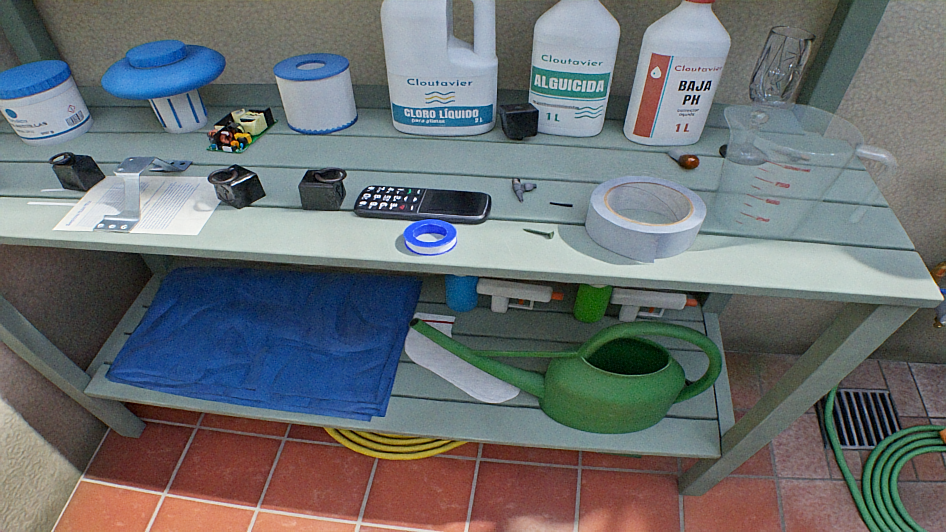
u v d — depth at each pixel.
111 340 1.215
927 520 1.095
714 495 1.176
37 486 1.079
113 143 0.802
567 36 0.657
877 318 0.603
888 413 1.313
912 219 1.017
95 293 1.237
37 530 1.072
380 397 1.078
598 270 0.592
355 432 1.303
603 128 0.801
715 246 0.617
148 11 0.841
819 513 1.129
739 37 0.779
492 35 0.684
